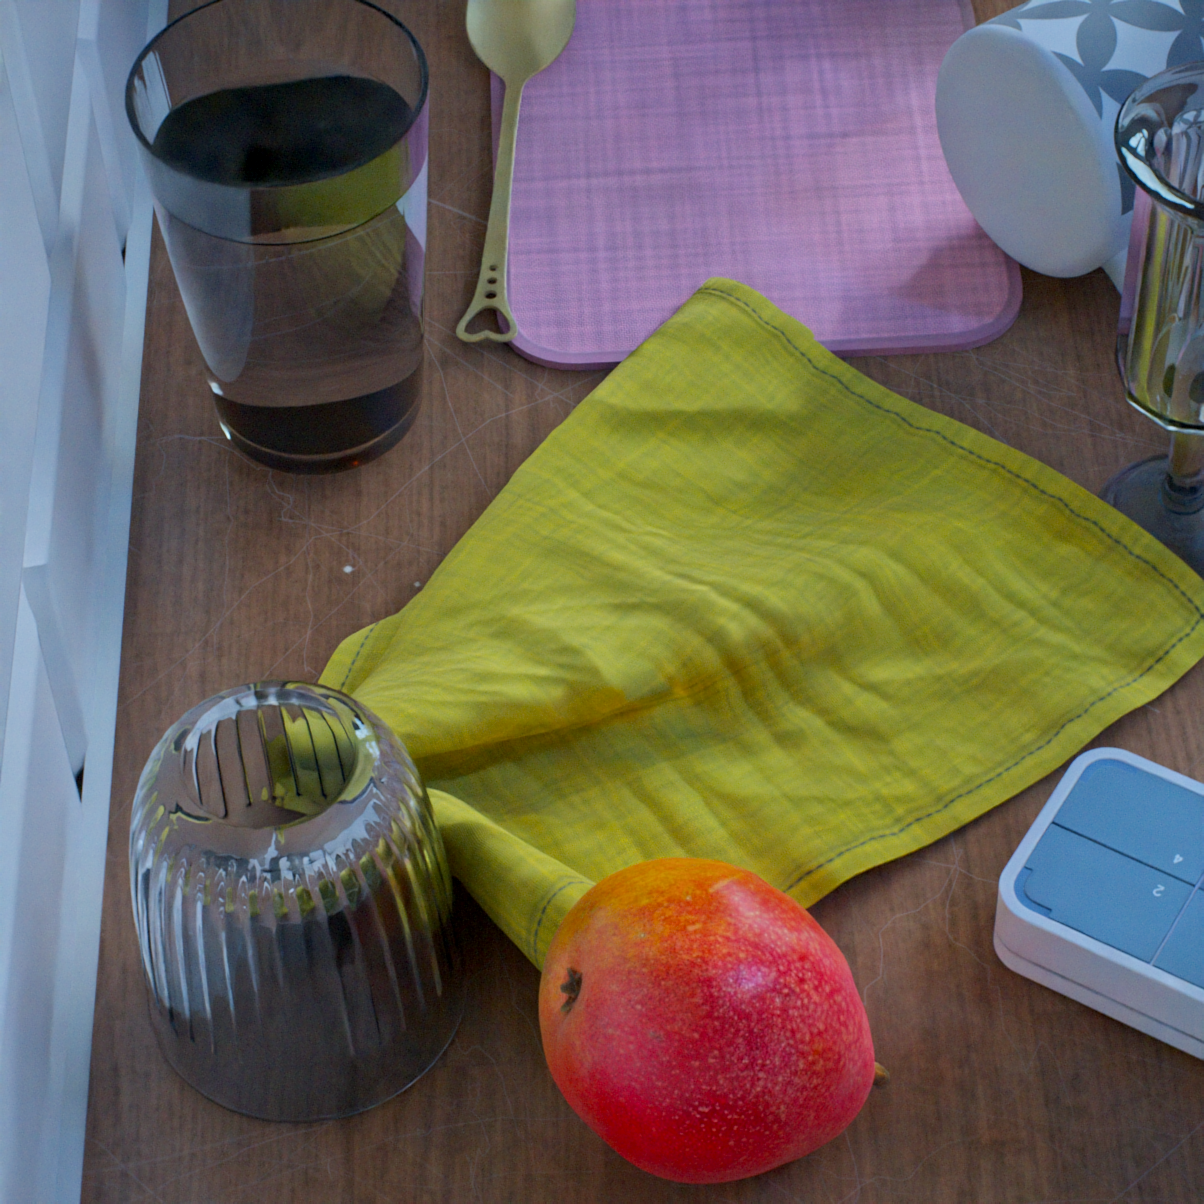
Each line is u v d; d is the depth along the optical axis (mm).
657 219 986
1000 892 793
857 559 873
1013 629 873
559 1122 784
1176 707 861
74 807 827
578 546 872
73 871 821
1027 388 939
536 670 832
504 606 857
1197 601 875
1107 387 939
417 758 842
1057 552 896
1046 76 910
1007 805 842
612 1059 726
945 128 963
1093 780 814
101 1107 791
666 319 958
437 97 1031
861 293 962
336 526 913
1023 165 938
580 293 966
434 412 941
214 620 892
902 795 842
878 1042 796
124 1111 790
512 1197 771
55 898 792
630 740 850
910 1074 790
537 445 931
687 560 872
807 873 824
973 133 952
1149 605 876
